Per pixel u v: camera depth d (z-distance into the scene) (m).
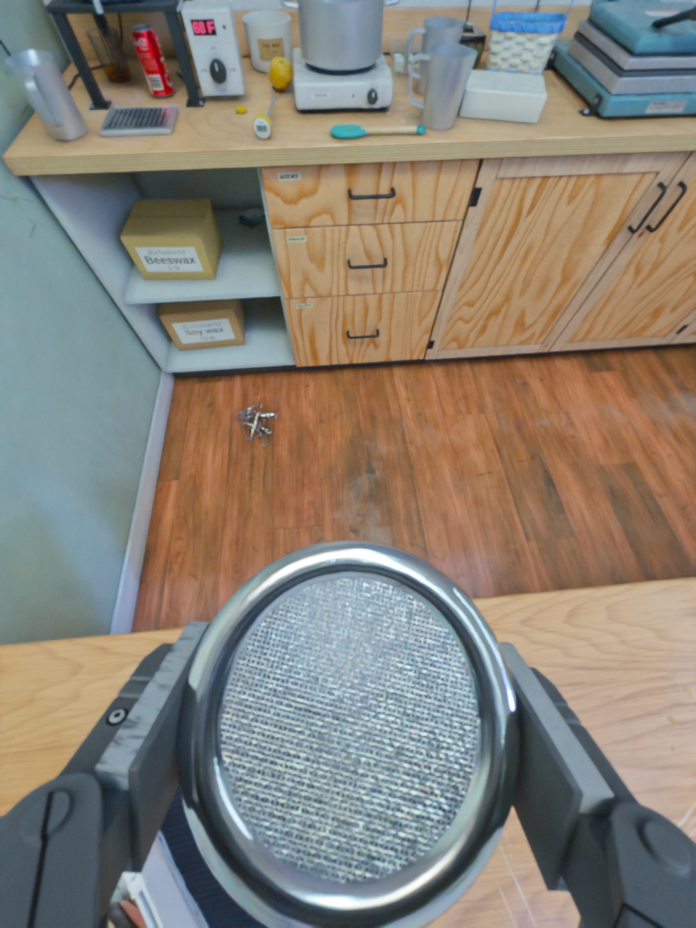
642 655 0.351
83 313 1.061
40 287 0.904
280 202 0.959
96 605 1.020
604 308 1.406
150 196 1.422
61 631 0.886
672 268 1.265
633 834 0.051
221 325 1.474
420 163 0.908
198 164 0.846
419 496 1.382
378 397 1.602
